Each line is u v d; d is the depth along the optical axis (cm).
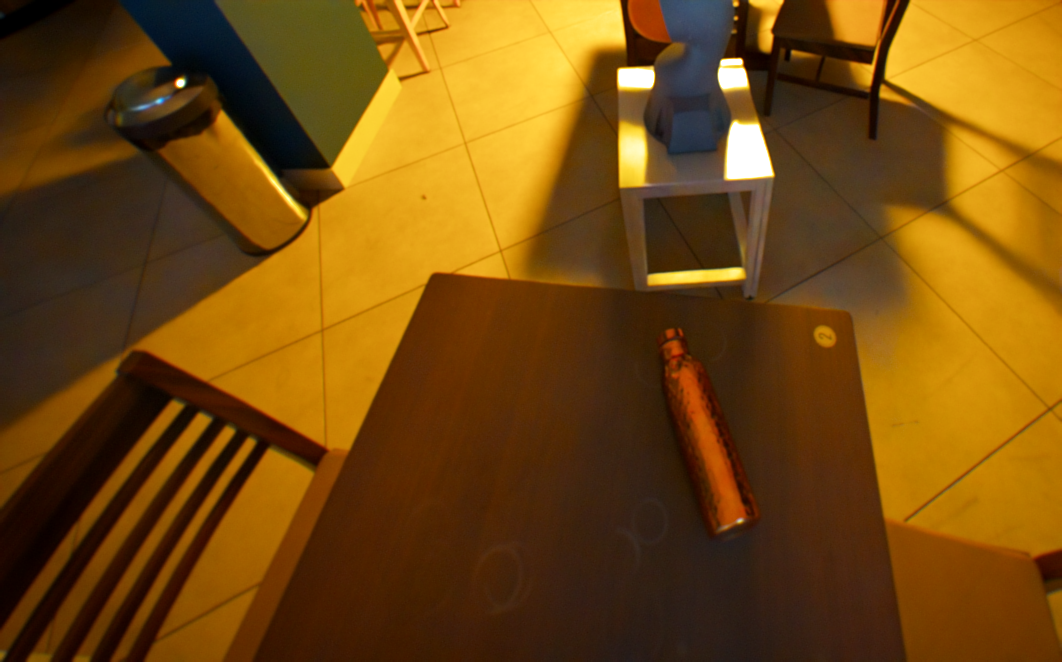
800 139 221.3
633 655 63.3
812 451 77.2
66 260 201.6
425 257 191.7
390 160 228.7
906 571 88.1
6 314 186.3
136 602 77.6
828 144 218.2
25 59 308.9
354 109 227.5
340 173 214.9
